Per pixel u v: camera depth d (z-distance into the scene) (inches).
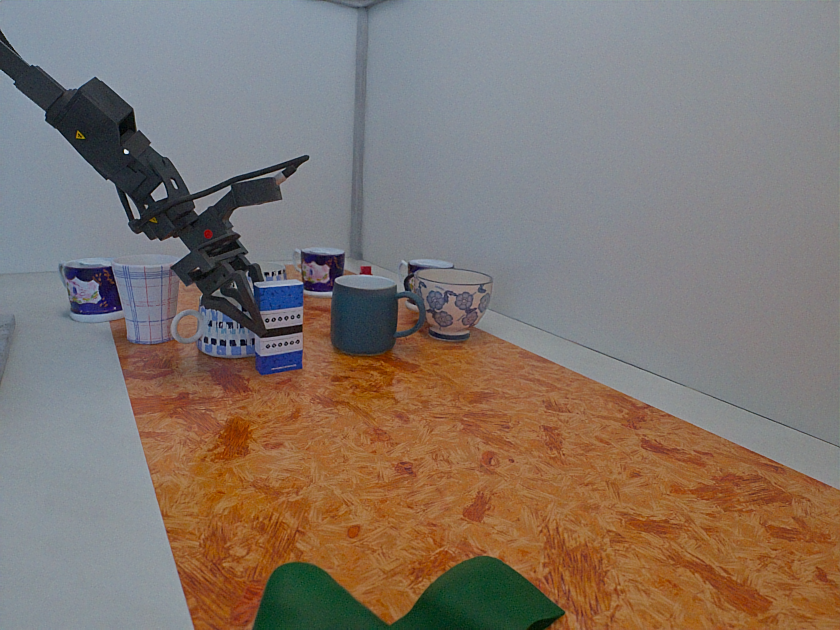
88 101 19.71
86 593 11.84
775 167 22.26
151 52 41.18
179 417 20.11
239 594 12.16
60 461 16.76
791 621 12.30
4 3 35.44
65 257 41.66
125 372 23.75
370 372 25.76
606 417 22.61
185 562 12.99
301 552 13.65
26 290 35.71
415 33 43.29
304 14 46.82
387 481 17.02
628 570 13.75
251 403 21.69
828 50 20.17
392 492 16.46
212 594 12.10
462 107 39.27
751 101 22.77
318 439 19.28
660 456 19.65
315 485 16.53
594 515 15.96
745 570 13.95
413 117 44.77
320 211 52.73
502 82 35.51
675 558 14.29
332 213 53.51
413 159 45.40
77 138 20.72
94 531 13.81
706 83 24.31
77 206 41.20
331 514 15.22
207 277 22.08
